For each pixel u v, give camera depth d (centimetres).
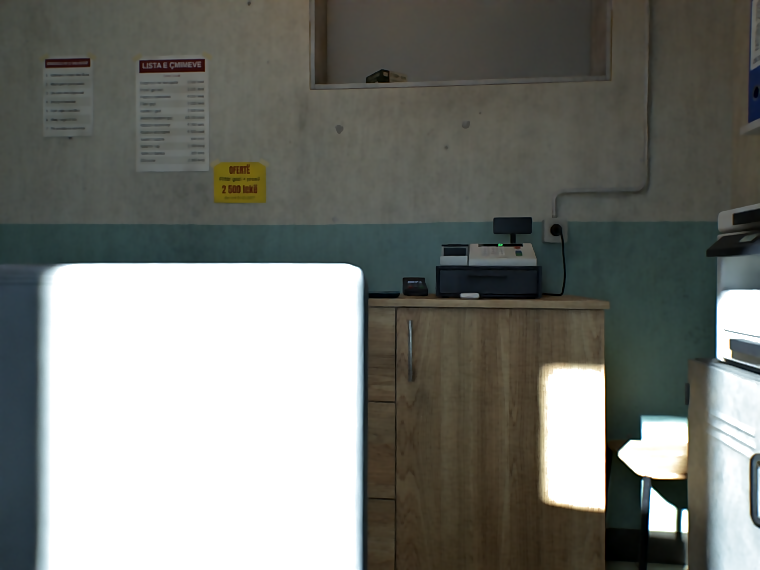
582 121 226.7
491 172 229.9
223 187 239.6
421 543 184.5
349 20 261.3
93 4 244.5
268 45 237.8
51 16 246.2
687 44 223.0
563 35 252.8
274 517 53.0
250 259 239.2
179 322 55.0
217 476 54.2
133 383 56.2
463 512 183.2
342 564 51.7
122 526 56.5
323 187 236.2
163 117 241.7
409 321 180.0
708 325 223.0
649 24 222.1
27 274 59.1
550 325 180.3
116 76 243.8
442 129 231.6
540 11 253.6
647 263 224.8
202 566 54.6
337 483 51.6
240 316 53.7
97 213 245.0
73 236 246.1
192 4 240.6
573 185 227.1
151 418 55.8
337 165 235.6
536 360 180.8
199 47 240.5
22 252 248.2
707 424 142.9
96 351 57.1
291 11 236.9
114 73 243.9
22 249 248.2
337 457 51.6
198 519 54.7
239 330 53.7
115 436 56.6
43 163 247.0
